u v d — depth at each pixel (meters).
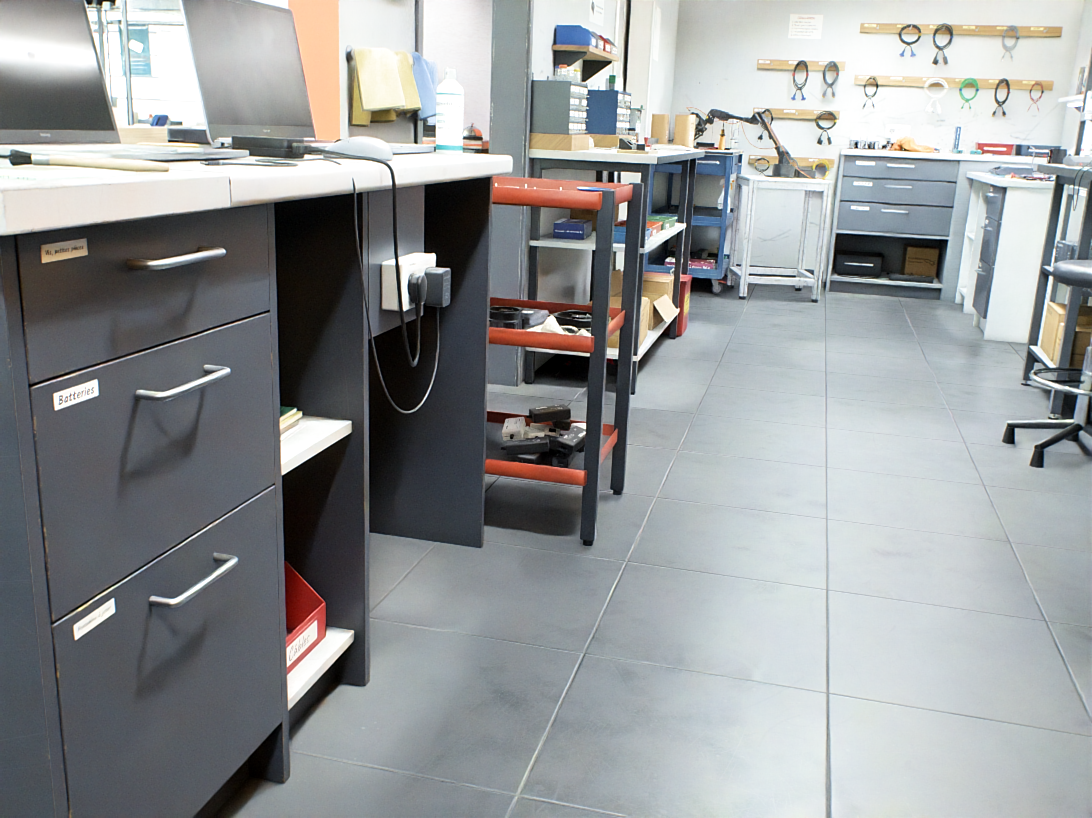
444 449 2.374
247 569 1.360
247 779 1.542
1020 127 6.574
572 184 2.653
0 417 0.923
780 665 1.942
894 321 5.677
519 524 2.569
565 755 1.635
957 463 3.212
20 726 1.002
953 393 4.106
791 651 1.996
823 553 2.472
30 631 0.981
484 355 2.293
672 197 7.223
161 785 1.216
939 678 1.920
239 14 1.910
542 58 3.800
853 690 1.865
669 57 6.751
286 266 1.647
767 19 6.789
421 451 2.390
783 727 1.739
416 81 2.451
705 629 2.069
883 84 6.691
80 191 0.919
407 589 2.187
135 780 1.164
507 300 2.773
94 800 1.095
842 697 1.840
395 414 2.384
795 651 1.997
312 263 1.634
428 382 2.343
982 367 4.607
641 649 1.978
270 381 1.367
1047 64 6.451
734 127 6.597
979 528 2.677
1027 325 5.197
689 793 1.555
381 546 2.401
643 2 5.913
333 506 1.734
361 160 1.624
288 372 1.693
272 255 1.339
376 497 2.449
